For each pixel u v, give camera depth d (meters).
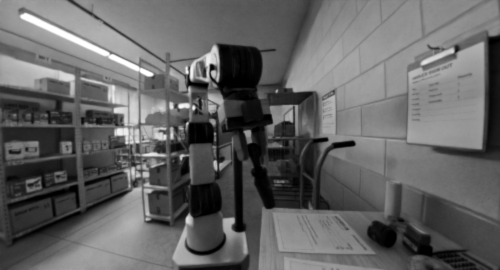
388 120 0.686
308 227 0.522
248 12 2.020
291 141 3.587
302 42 2.298
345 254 0.393
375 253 0.385
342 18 1.066
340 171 1.178
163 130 6.388
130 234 1.667
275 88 5.491
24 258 1.220
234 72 0.276
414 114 0.498
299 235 0.482
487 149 0.339
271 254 0.409
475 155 0.364
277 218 0.586
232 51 0.269
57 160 2.104
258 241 1.589
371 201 0.801
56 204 1.784
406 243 0.396
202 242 0.645
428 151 0.497
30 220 1.531
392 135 0.663
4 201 1.336
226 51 0.263
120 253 1.380
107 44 2.619
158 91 1.855
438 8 0.437
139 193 2.850
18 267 1.124
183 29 2.348
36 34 2.153
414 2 0.516
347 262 0.367
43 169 1.939
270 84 5.475
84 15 1.887
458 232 0.395
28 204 1.526
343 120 1.130
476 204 0.358
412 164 0.560
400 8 0.580
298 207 1.355
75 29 2.142
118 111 4.771
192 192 0.665
